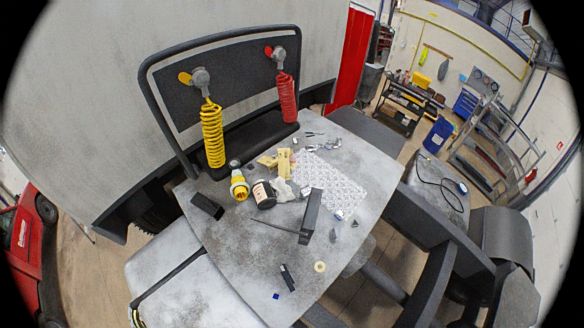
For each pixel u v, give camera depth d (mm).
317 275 559
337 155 945
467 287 876
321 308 493
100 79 297
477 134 3233
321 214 720
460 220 732
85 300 684
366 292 1245
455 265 667
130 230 1493
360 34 1629
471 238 819
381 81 4512
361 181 833
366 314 1107
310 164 894
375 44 2240
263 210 729
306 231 477
